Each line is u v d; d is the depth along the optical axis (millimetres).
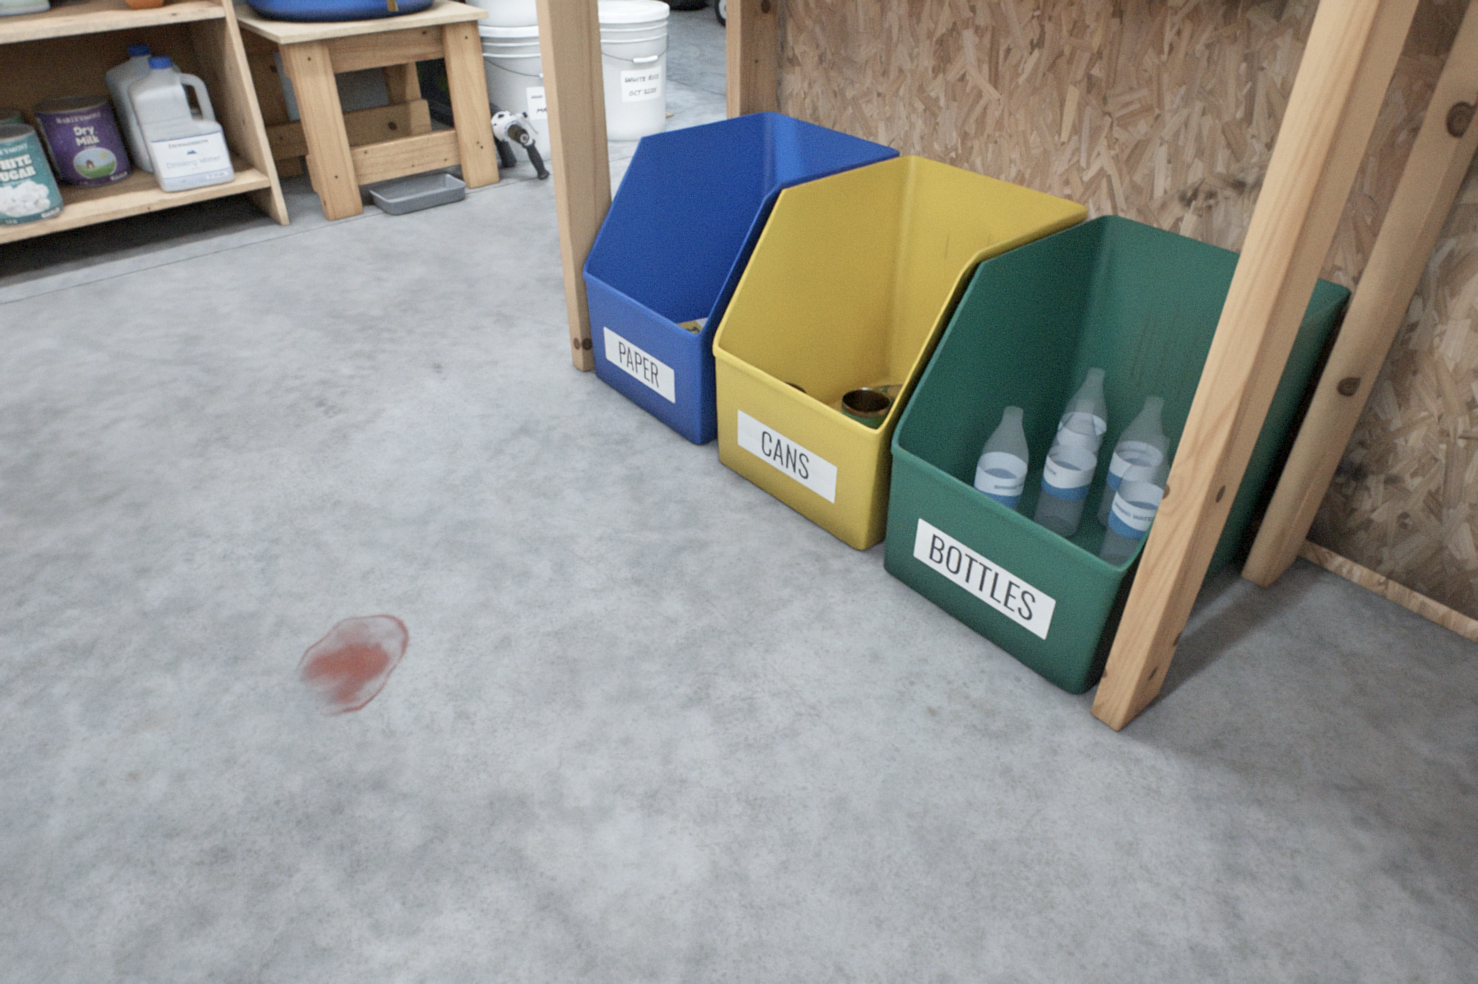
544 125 2721
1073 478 1262
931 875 904
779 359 1484
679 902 878
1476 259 1019
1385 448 1167
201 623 1172
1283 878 902
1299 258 739
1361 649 1159
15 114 2077
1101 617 1016
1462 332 1056
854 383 1648
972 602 1158
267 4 2171
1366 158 1064
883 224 1514
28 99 2170
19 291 1991
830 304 1511
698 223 1707
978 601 1149
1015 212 1384
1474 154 985
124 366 1719
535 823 946
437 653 1137
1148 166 1264
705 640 1161
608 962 830
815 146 1641
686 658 1136
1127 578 988
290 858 908
